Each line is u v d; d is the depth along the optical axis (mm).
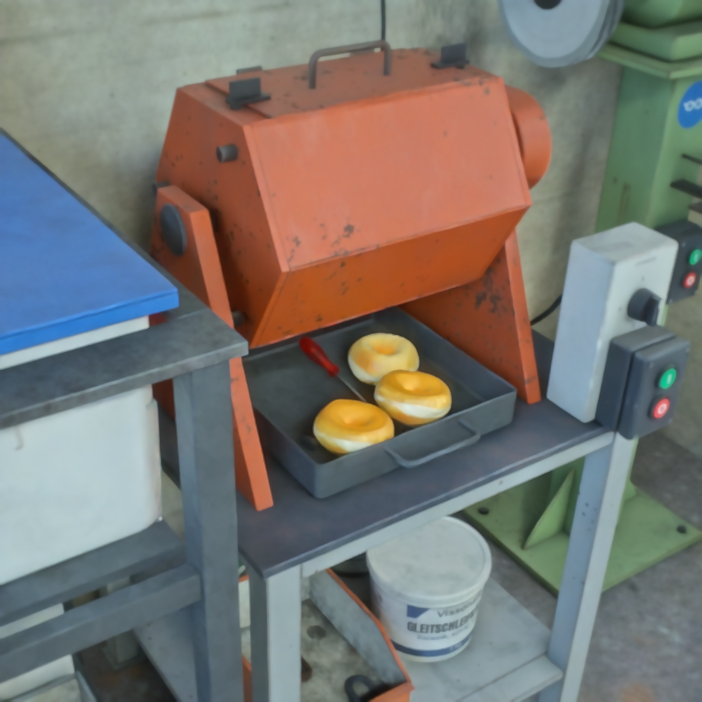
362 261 1003
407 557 1442
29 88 1211
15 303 763
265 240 949
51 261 822
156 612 882
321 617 1527
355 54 1108
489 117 1057
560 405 1213
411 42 1485
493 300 1220
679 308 2085
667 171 1515
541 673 1452
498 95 1063
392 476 1101
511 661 1470
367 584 1593
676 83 1434
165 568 1613
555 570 1842
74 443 823
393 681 1404
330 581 1479
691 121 1490
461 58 1081
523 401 1227
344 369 1272
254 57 1356
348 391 1231
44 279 796
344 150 973
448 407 1166
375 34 1444
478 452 1140
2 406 697
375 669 1440
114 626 862
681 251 1534
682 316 2085
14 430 785
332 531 1024
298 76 1039
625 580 1845
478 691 1423
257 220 951
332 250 966
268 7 1333
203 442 813
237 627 944
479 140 1051
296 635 1066
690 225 1568
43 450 809
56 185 952
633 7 1369
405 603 1401
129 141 1314
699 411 2121
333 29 1402
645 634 1737
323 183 962
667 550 1893
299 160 949
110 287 788
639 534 1929
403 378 1187
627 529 1940
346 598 1451
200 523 855
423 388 1184
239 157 944
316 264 958
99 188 1321
